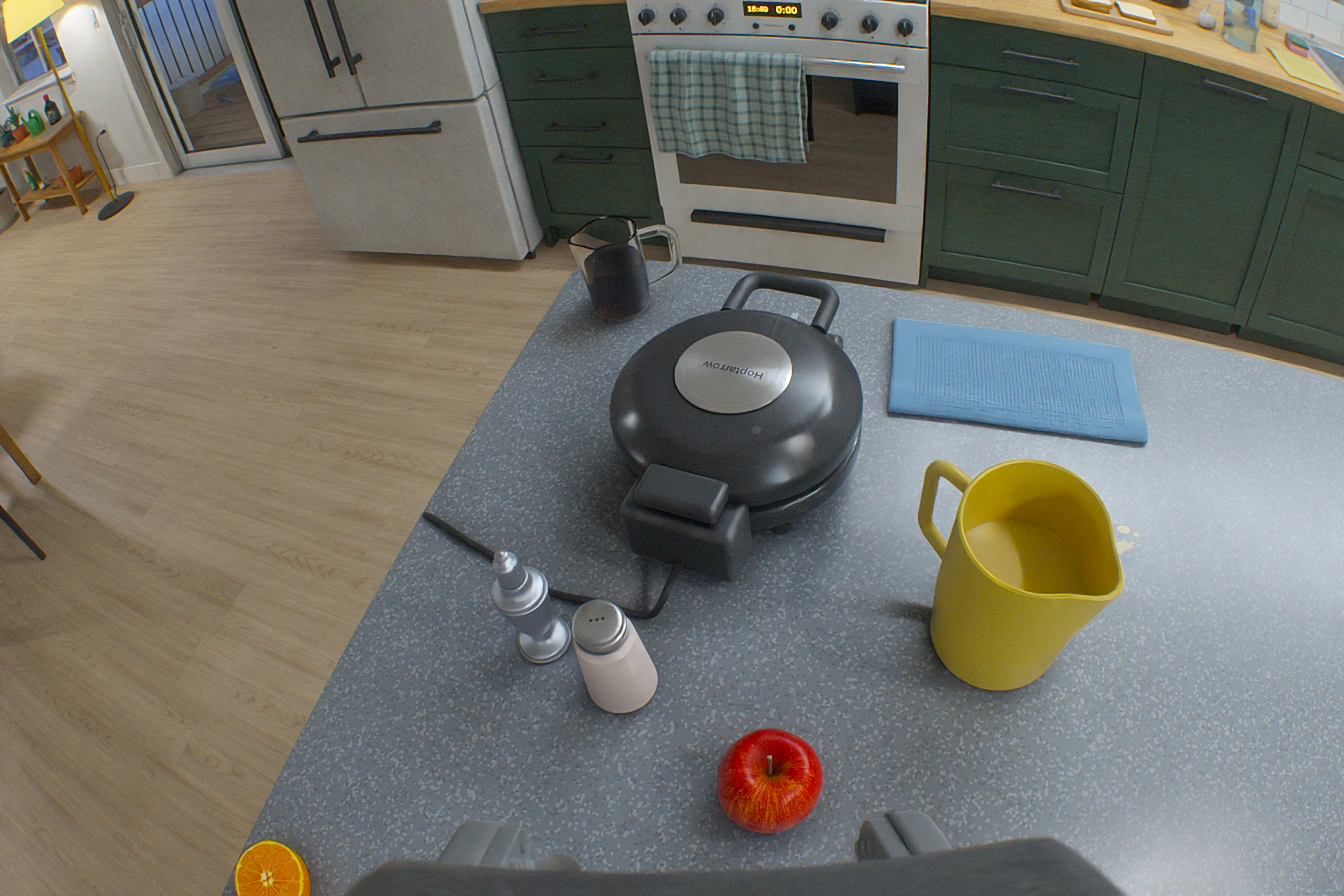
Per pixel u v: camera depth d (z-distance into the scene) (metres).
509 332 2.434
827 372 0.688
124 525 2.138
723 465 0.649
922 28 1.670
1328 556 0.592
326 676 1.725
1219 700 0.537
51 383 2.772
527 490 0.801
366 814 0.592
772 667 0.642
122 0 3.080
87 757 1.602
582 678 0.658
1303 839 0.429
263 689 1.714
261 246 3.105
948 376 0.812
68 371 2.800
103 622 1.895
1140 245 1.903
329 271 2.853
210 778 1.560
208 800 1.521
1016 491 0.581
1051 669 0.595
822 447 0.656
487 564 0.748
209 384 2.525
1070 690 0.579
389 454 2.167
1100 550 0.524
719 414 0.671
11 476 2.411
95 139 3.920
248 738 1.628
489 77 2.176
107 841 1.440
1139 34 1.472
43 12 2.801
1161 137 1.648
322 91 2.268
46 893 1.323
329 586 1.896
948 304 0.898
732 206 2.268
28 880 1.342
